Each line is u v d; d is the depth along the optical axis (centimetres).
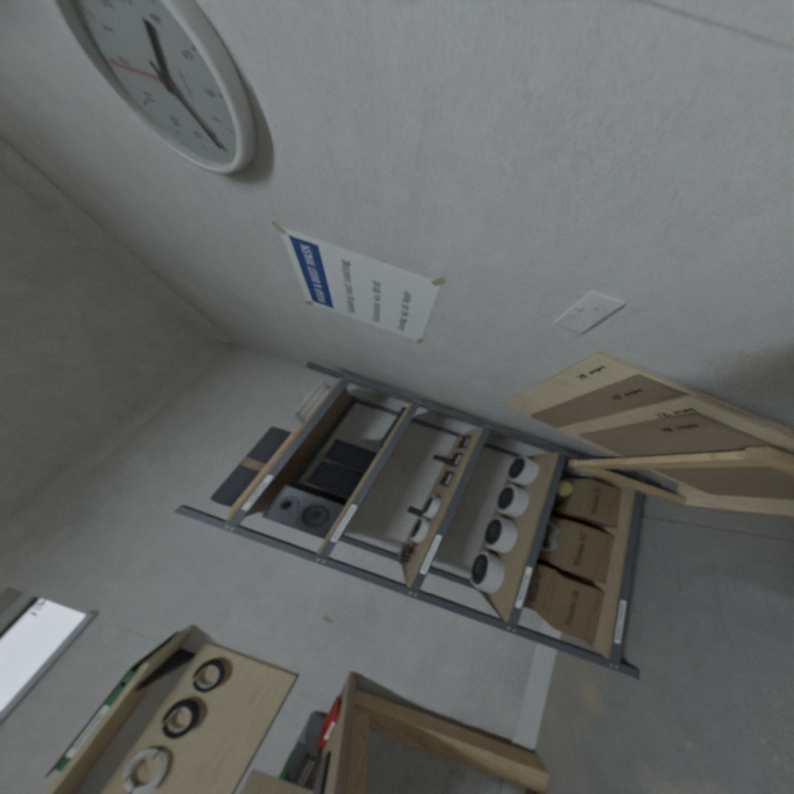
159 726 98.1
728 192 32.3
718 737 70.5
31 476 112.5
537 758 104.9
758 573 79.9
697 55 24.7
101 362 112.9
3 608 112.6
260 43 33.7
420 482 146.7
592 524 128.2
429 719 105.3
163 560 119.1
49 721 96.6
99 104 48.4
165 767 92.3
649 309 50.4
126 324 113.5
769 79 24.6
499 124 33.4
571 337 64.2
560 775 96.5
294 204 54.7
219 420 146.5
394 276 64.5
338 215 53.7
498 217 43.9
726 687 73.8
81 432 120.7
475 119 33.7
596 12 24.3
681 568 97.6
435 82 31.8
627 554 107.5
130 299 110.0
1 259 76.6
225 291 102.3
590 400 81.2
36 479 114.8
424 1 26.8
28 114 55.6
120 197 70.8
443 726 104.4
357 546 128.0
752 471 75.3
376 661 114.4
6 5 38.8
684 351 56.9
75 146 59.5
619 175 34.2
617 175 34.2
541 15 25.4
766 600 75.7
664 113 28.4
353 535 132.4
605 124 30.5
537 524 108.0
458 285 60.5
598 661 92.0
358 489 104.8
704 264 40.4
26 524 117.5
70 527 119.7
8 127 60.7
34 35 41.3
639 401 72.1
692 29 23.6
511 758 100.9
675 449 81.9
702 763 70.5
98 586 112.9
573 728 100.8
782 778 59.9
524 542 107.0
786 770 59.9
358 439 152.0
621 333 58.0
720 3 22.1
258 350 162.7
